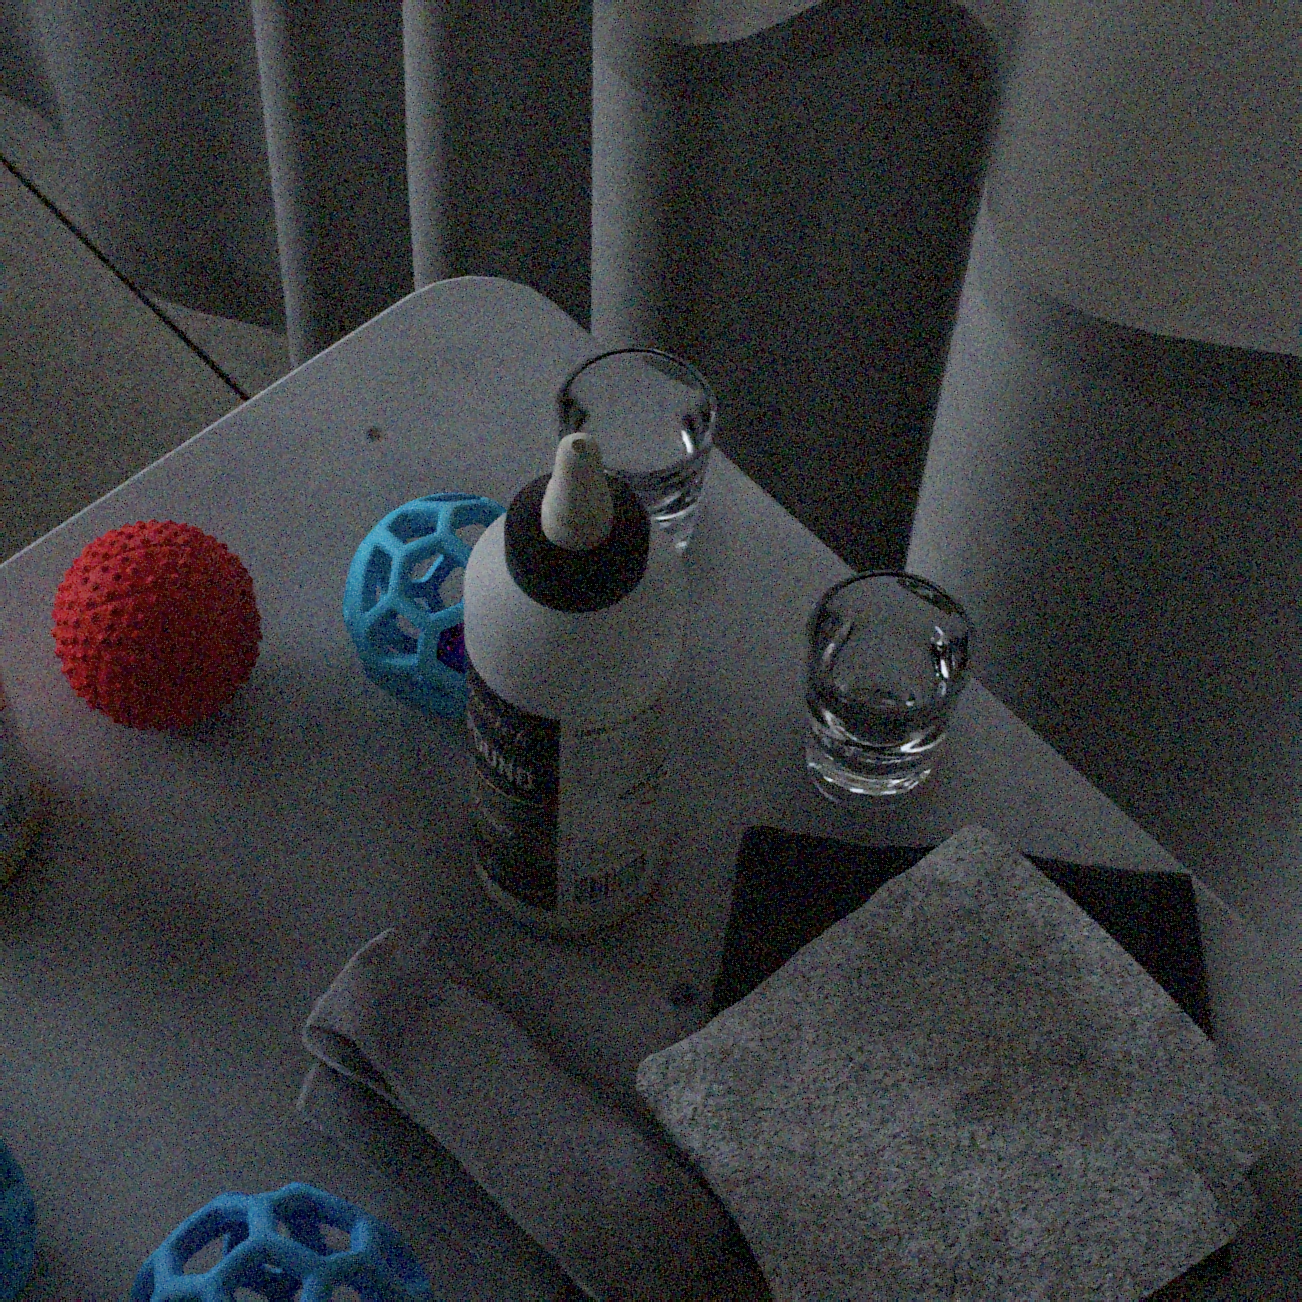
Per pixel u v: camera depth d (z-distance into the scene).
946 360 1.273
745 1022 0.828
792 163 1.215
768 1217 0.786
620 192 1.220
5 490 1.863
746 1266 0.809
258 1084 0.840
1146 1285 0.790
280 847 0.885
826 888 0.873
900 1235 0.794
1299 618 1.165
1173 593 1.174
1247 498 1.112
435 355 0.998
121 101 1.708
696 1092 0.806
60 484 1.867
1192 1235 0.799
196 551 0.870
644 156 1.187
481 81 1.306
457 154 1.347
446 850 0.887
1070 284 2.000
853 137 1.219
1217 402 1.065
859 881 0.875
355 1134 0.805
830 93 1.189
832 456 1.423
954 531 1.202
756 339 1.311
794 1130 0.807
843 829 0.896
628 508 0.735
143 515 0.955
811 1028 0.829
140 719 0.875
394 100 1.487
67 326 1.943
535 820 0.808
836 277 1.301
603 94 1.181
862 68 1.182
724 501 0.967
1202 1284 0.815
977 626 1.234
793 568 0.953
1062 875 0.878
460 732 0.911
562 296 1.487
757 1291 0.809
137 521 0.888
